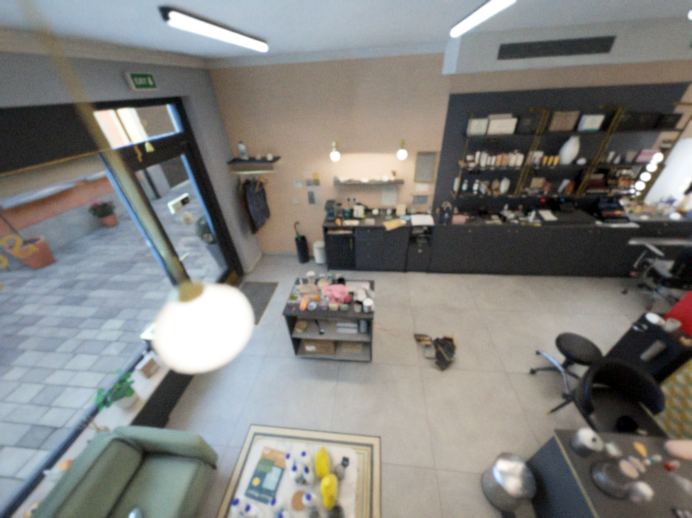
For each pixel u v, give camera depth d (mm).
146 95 2314
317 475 1618
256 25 1583
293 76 3100
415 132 3316
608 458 1435
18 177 1564
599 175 3258
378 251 3887
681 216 3413
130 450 1713
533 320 3197
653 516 1241
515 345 2913
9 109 1465
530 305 3407
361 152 3529
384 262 3996
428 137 3334
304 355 2826
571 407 2346
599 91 2868
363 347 2875
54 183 1734
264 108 3336
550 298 3495
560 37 2231
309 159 3658
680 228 3385
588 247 3491
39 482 1706
